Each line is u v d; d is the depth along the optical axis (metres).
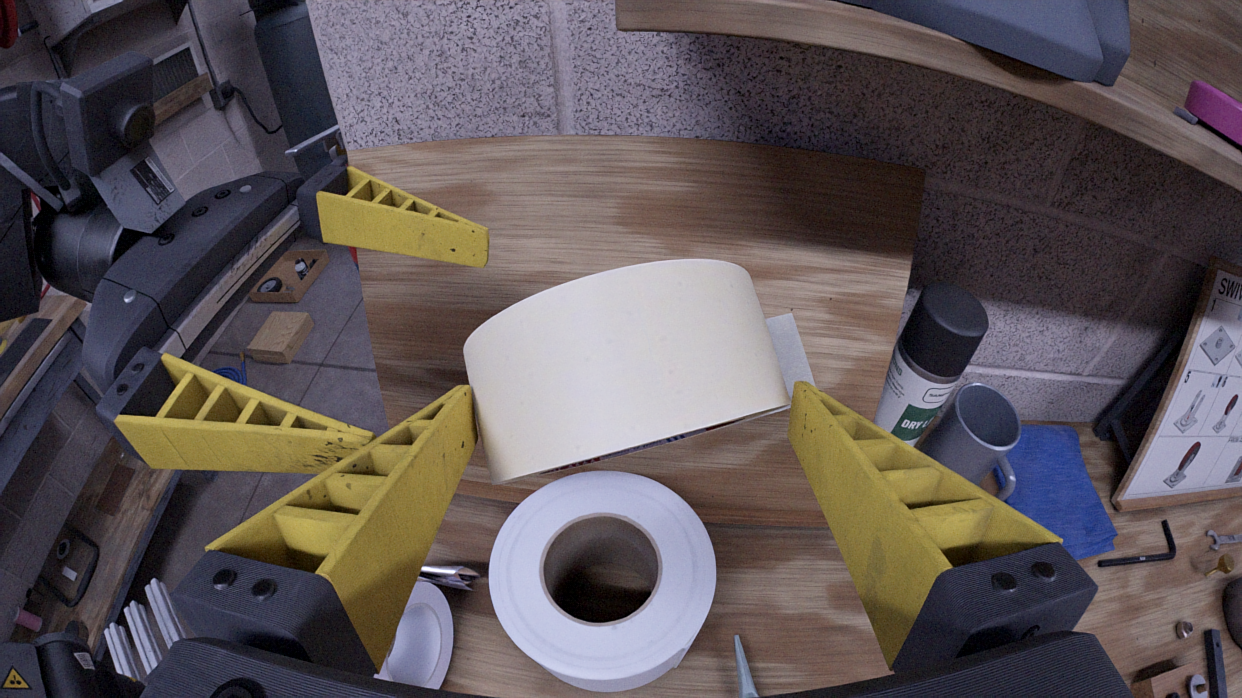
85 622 0.812
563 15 0.282
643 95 0.320
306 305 2.084
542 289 0.377
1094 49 0.108
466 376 0.419
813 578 0.404
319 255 2.299
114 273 0.123
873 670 0.339
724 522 0.436
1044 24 0.105
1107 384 0.446
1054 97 0.126
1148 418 0.478
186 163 1.592
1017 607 0.051
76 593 0.864
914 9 0.127
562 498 0.355
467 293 0.385
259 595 0.056
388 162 0.345
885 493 0.082
